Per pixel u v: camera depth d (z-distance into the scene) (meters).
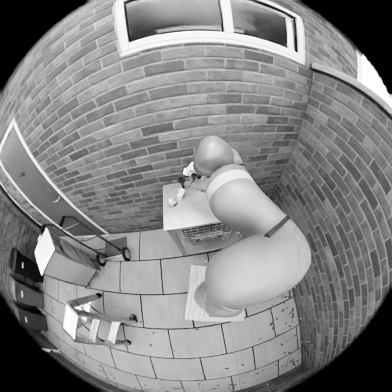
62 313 0.808
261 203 0.256
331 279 0.559
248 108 0.741
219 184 0.307
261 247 0.181
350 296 0.268
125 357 0.616
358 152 0.357
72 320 0.448
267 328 0.860
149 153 0.919
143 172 1.045
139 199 1.293
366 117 0.196
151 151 0.909
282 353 0.513
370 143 0.235
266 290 0.142
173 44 0.396
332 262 0.602
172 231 0.980
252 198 0.264
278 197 1.449
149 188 1.199
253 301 0.148
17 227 0.986
